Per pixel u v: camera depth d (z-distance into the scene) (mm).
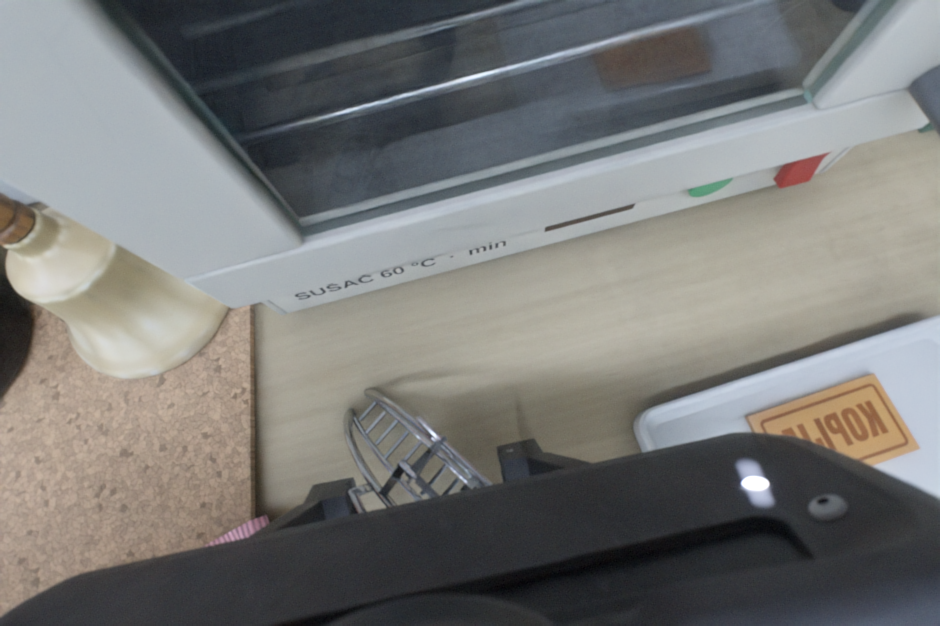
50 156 89
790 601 60
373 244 151
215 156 100
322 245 145
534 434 204
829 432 188
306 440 211
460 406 210
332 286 206
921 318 205
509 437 204
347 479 169
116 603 104
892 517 78
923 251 213
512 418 207
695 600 62
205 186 107
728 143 146
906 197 221
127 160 95
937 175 223
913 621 58
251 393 216
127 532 201
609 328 215
